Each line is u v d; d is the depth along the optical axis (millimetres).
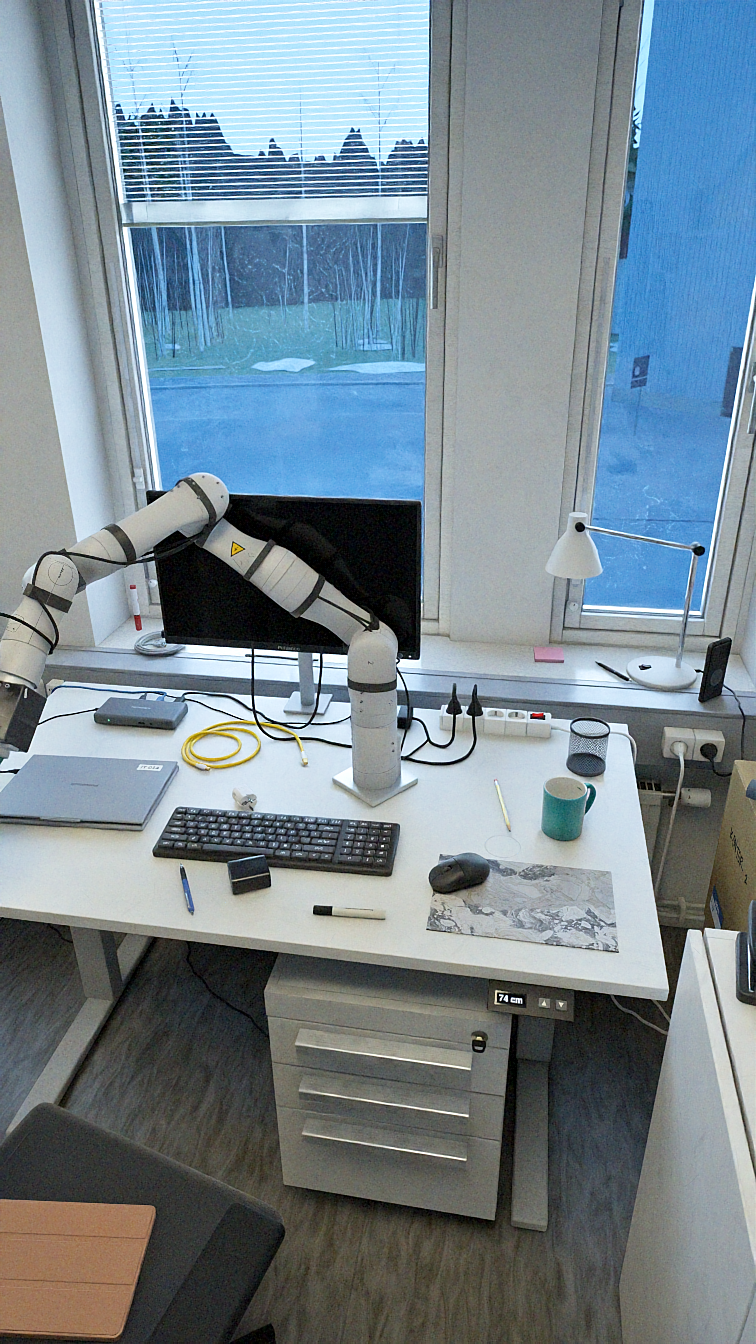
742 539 2152
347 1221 1702
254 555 1566
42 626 1309
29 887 1493
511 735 1936
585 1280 1601
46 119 1975
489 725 1933
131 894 1474
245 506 1639
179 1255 1201
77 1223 1230
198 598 1744
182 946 2379
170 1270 1184
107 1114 1919
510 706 2091
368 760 1698
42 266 1999
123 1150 1342
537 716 1926
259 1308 1564
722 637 2272
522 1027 1953
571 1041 2081
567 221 1890
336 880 1500
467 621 2348
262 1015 2162
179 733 1962
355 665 1609
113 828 1633
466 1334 1523
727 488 2119
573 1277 1606
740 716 1996
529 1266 1624
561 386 2041
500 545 2238
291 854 1544
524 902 1441
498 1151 1544
